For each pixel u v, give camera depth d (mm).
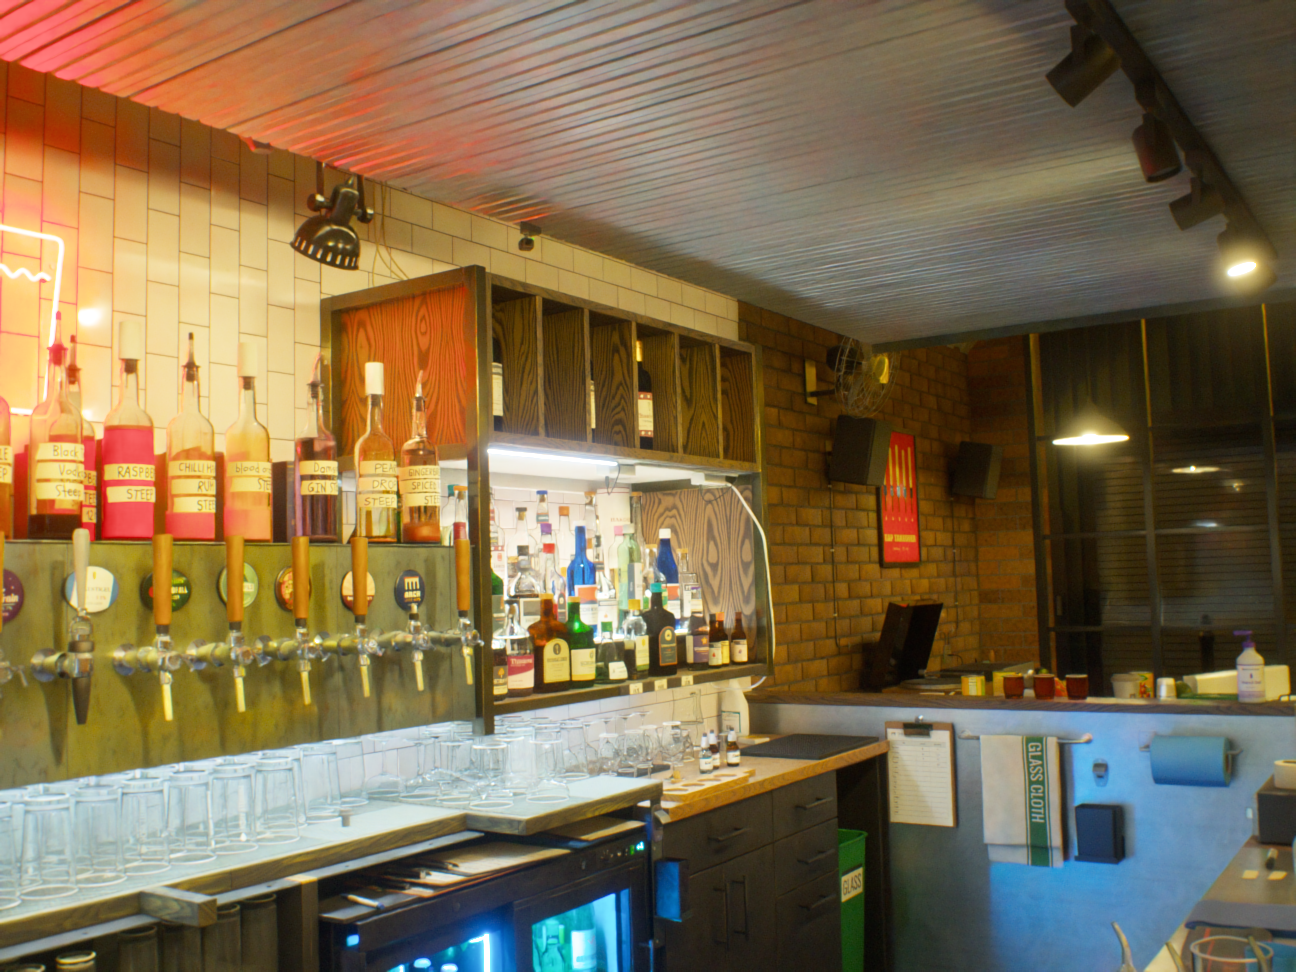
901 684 5133
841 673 5136
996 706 3862
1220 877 2319
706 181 2484
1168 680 3802
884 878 4048
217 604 2096
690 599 3675
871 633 5408
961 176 2492
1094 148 2339
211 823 2182
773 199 2619
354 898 2275
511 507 3475
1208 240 3027
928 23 1784
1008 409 6522
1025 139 2282
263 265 2814
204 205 2690
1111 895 3647
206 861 2158
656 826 2924
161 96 1955
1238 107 2141
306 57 1834
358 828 2443
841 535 5214
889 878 4038
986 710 3891
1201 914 2032
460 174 2394
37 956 2242
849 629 5216
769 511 4710
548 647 2871
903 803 4001
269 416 2800
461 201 2571
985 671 5500
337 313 2943
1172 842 3560
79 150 2447
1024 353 6493
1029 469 6448
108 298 2482
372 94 1994
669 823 2977
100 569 1913
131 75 1871
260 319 2797
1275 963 1519
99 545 1922
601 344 3214
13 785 1777
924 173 2468
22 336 2324
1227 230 2610
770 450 4750
